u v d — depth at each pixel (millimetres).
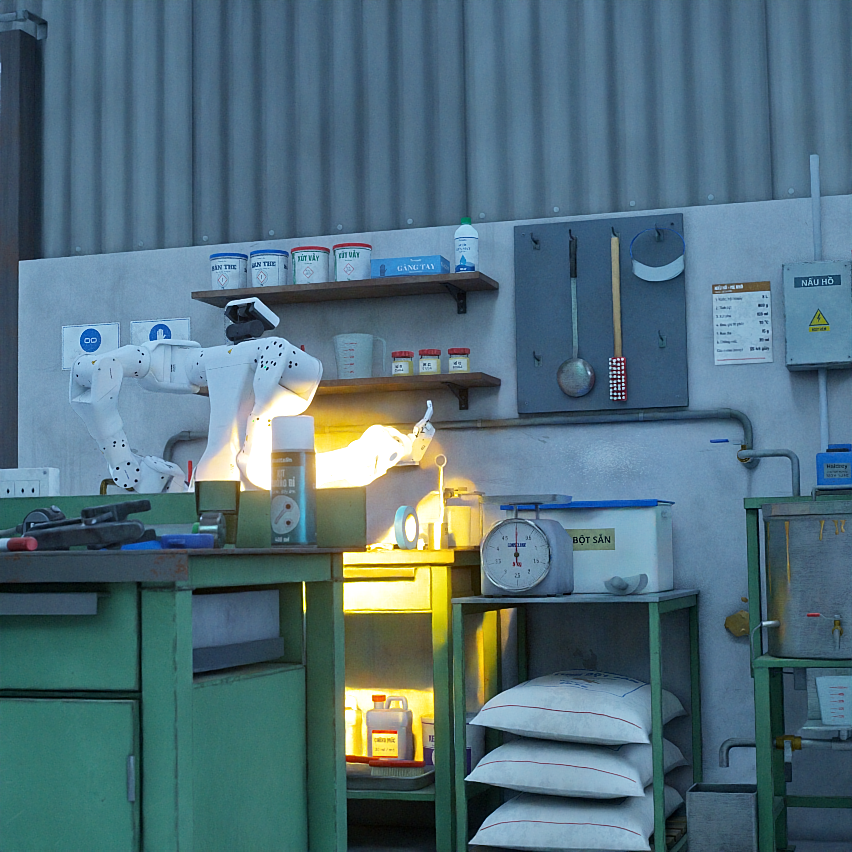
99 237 5565
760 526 4723
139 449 5354
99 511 2063
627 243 4881
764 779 4162
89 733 1867
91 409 4246
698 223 4839
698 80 4952
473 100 5166
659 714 4077
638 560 4452
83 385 4308
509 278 5007
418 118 5226
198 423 5295
